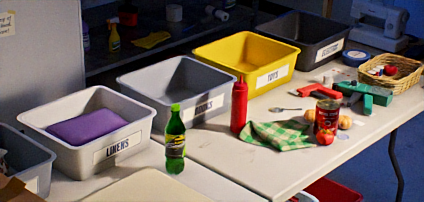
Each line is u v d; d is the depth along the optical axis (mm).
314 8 5363
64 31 3585
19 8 3340
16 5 3322
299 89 2605
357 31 4648
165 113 2256
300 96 2600
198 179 2071
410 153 3709
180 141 2024
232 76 2439
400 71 2817
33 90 3564
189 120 2325
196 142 2270
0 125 2075
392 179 3472
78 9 3607
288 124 2368
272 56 2781
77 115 2297
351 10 4662
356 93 2573
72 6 3570
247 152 2222
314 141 2301
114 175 2078
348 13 5166
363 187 3397
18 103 3522
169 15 4844
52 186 2018
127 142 2126
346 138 2320
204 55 2692
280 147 2224
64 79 3692
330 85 2703
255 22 5107
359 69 2678
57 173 2080
